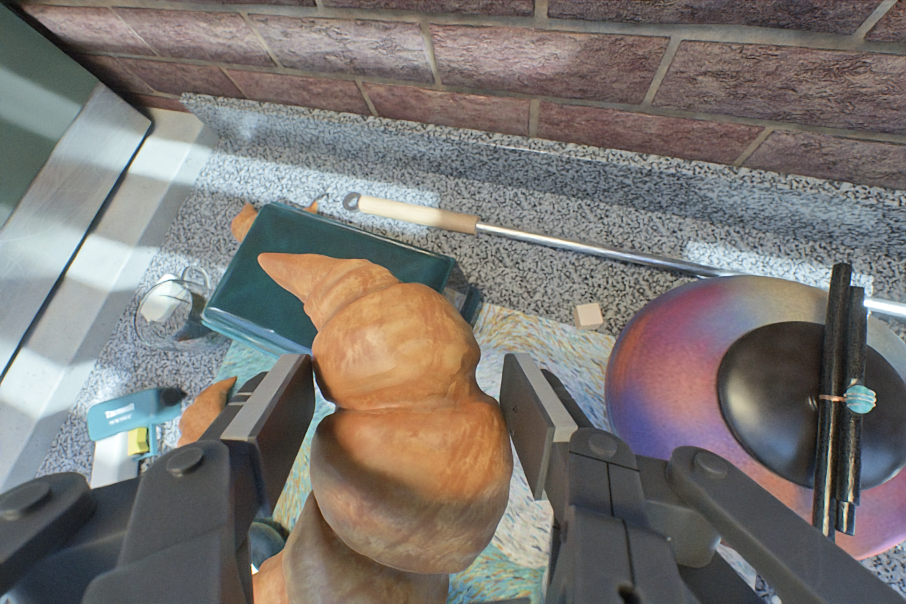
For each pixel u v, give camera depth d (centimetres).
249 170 58.1
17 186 46.6
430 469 8.3
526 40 30.6
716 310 27.3
